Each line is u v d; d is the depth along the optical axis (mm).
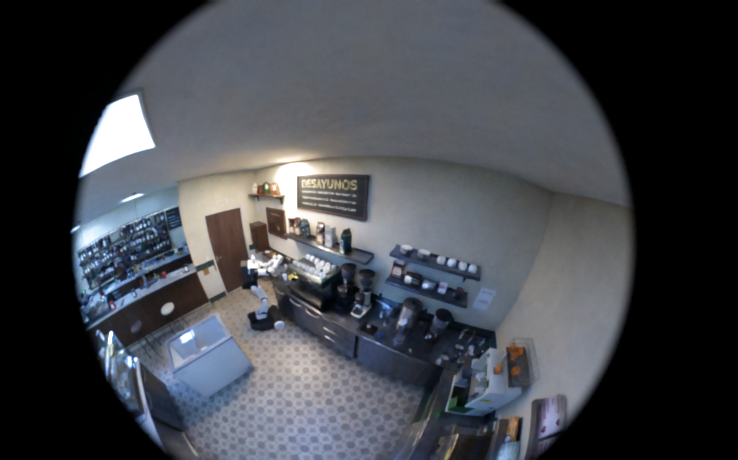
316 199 2302
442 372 1208
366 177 1785
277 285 2526
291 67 219
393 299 2137
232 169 2392
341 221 2205
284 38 112
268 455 506
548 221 804
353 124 718
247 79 215
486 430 376
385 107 480
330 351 2319
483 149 678
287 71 232
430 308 1866
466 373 1017
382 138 968
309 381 1756
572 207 428
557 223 653
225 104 299
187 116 244
